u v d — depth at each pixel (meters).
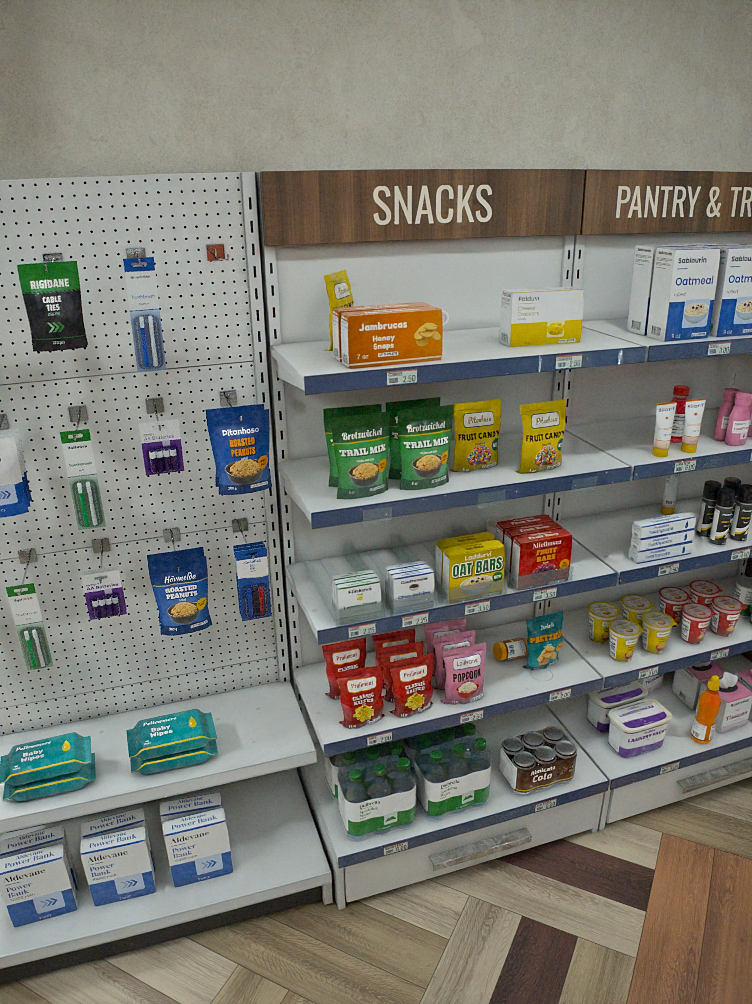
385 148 1.770
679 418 1.984
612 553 2.076
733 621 2.247
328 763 2.071
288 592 2.072
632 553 2.023
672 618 2.194
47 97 1.514
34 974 1.818
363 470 1.661
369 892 2.013
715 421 2.189
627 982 1.803
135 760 1.850
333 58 1.659
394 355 1.582
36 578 1.840
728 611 2.229
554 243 1.942
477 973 1.838
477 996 1.783
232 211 1.666
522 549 1.851
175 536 1.913
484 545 1.837
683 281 1.740
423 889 2.073
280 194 1.652
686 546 2.046
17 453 1.544
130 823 1.885
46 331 1.468
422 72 1.730
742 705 2.299
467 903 2.028
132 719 2.029
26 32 1.458
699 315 1.791
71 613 1.904
